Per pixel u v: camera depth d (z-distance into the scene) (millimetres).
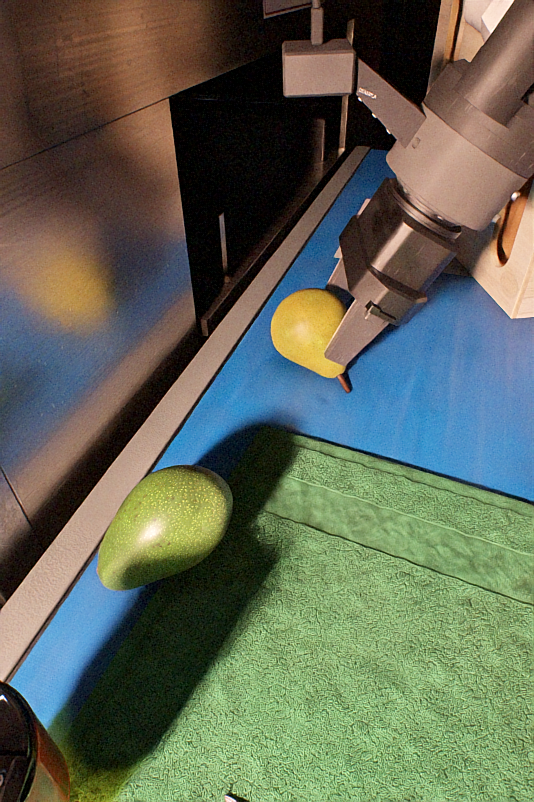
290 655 268
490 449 383
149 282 409
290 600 291
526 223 477
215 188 811
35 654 274
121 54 320
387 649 270
